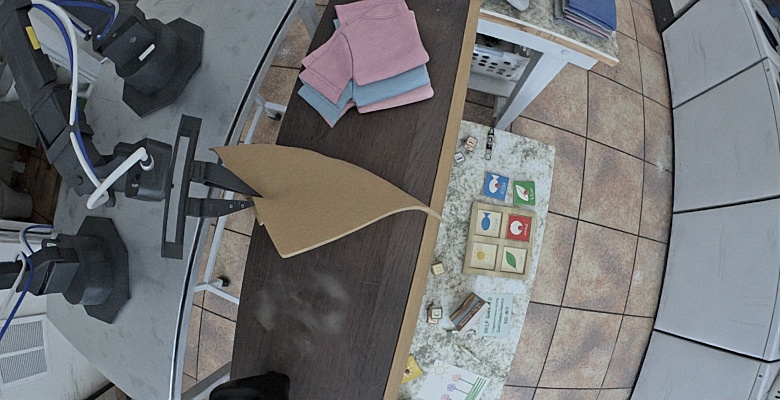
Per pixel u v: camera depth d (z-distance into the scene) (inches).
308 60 18.25
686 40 52.89
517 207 39.91
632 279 57.88
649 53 64.17
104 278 15.95
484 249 39.14
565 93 62.21
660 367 48.08
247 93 18.98
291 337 16.72
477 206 39.44
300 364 16.55
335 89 17.71
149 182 7.76
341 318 16.87
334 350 16.66
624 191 59.96
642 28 65.13
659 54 64.27
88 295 14.46
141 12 13.83
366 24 17.86
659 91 62.90
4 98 28.64
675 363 44.12
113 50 13.94
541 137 61.05
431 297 38.71
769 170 29.36
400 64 17.13
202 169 11.88
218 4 19.54
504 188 39.87
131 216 17.75
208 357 55.91
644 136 61.51
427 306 38.59
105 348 16.59
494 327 38.25
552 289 57.82
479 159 40.55
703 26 45.32
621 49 63.98
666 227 59.10
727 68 39.50
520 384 55.71
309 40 63.27
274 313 16.86
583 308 57.36
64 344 35.61
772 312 23.89
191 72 18.56
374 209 13.27
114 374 16.36
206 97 18.64
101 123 18.56
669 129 61.77
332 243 17.31
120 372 16.41
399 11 17.97
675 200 57.50
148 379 16.46
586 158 60.66
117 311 16.64
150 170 7.78
